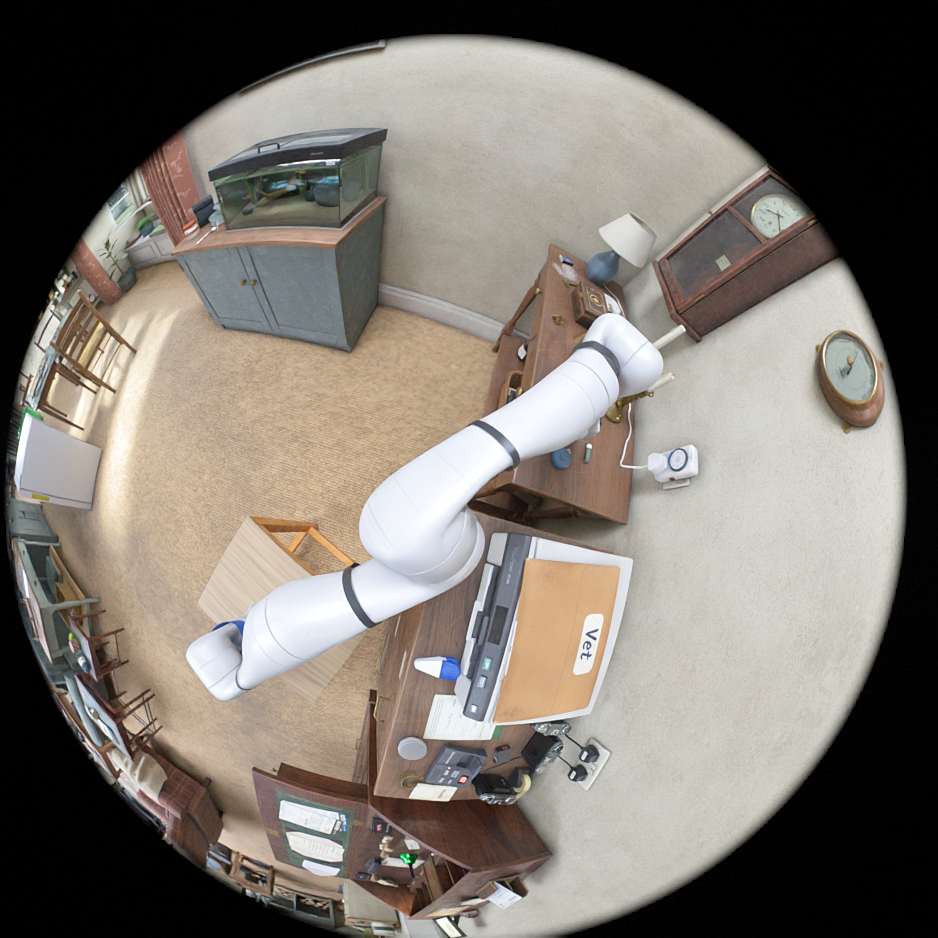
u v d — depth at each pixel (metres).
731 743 0.163
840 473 0.121
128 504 0.891
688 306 0.436
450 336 1.520
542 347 0.687
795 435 0.236
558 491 0.636
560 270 0.778
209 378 1.136
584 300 0.676
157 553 0.940
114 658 0.610
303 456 1.247
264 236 0.568
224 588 0.522
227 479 1.127
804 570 0.182
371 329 1.410
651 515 0.625
